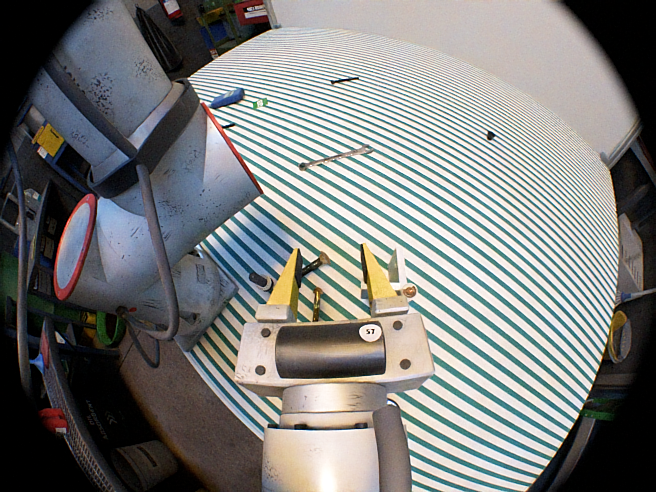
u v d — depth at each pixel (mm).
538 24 200
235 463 715
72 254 118
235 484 653
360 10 563
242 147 440
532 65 339
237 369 112
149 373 933
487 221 311
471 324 261
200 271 284
